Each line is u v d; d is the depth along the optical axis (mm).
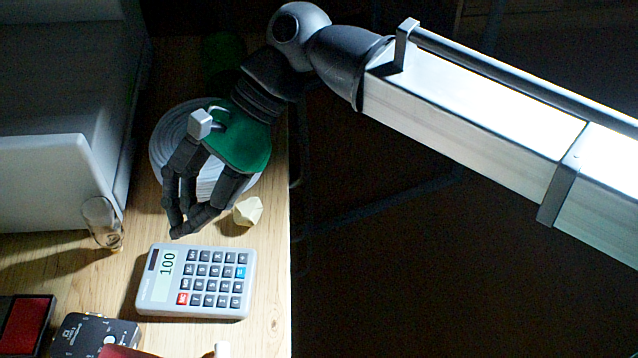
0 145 747
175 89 1066
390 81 581
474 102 559
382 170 1891
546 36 2245
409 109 585
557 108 2025
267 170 948
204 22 2261
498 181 571
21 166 771
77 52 904
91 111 829
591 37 2232
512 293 1623
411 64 594
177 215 701
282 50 645
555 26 2251
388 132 1987
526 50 2203
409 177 1870
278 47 646
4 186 800
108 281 839
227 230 882
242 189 718
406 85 576
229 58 991
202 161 732
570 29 2263
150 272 822
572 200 517
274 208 903
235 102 671
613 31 2247
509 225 1752
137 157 973
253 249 848
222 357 747
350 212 1765
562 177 505
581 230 533
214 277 819
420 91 571
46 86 862
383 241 1733
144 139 997
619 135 519
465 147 570
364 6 1979
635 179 490
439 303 1611
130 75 969
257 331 786
